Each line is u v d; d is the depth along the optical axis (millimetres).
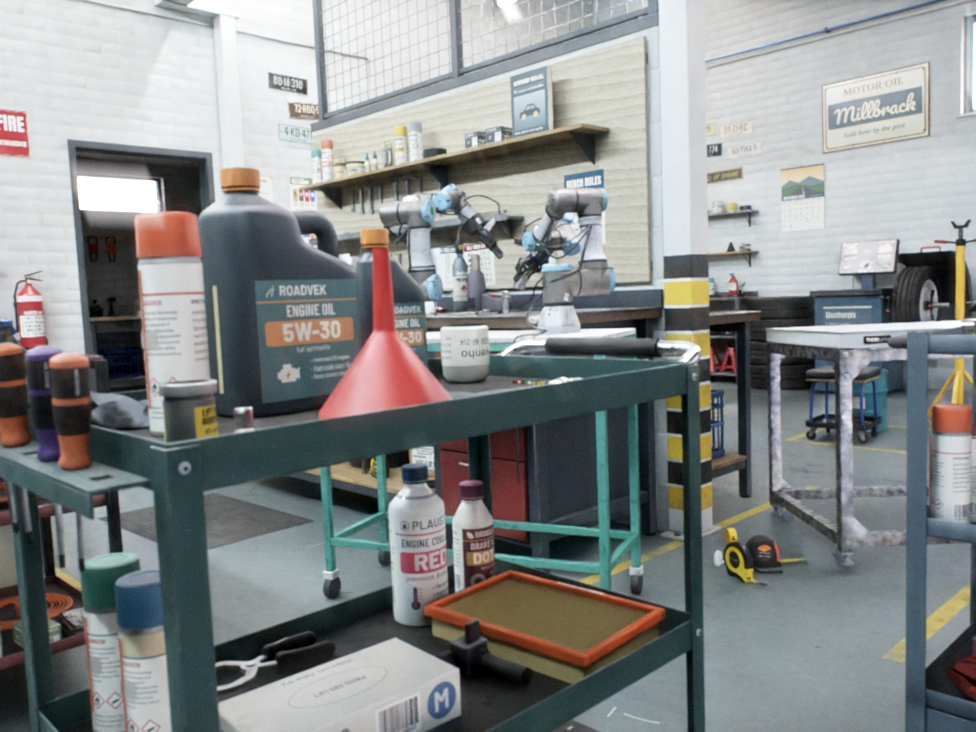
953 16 6870
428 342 2482
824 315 7127
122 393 1020
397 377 851
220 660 1123
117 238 9154
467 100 3871
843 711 1886
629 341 1275
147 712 884
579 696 973
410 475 1244
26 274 5522
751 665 2131
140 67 5988
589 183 3403
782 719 1862
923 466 1532
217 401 1018
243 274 974
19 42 5443
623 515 3217
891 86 7260
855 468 4304
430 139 4082
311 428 707
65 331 5703
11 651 1990
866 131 7444
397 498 1252
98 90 5795
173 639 637
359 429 741
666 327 3214
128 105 5939
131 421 942
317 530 3549
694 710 1145
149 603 877
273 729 824
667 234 3174
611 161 3314
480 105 3813
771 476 3461
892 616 2404
